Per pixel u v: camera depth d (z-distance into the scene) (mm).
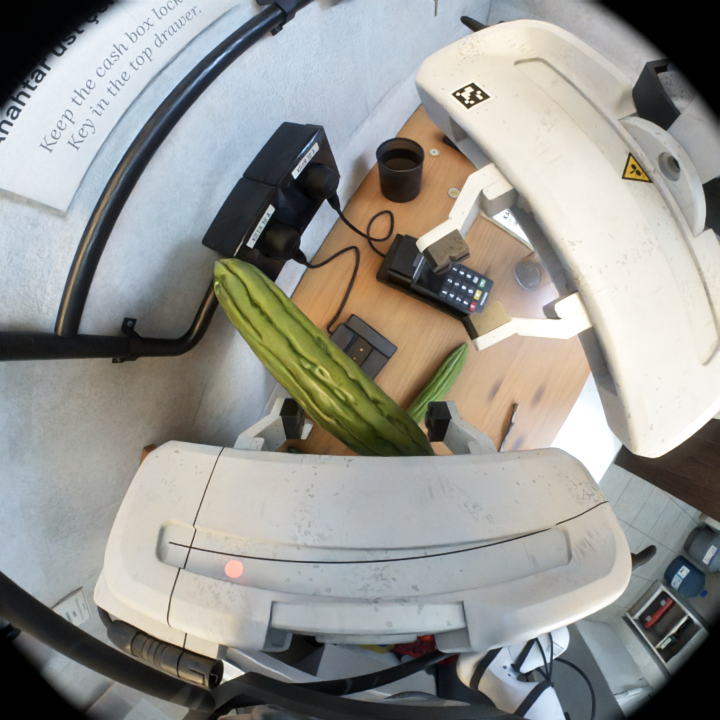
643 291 56
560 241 69
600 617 1053
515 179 71
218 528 71
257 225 221
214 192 206
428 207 441
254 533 71
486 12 274
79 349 135
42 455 135
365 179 455
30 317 99
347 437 128
